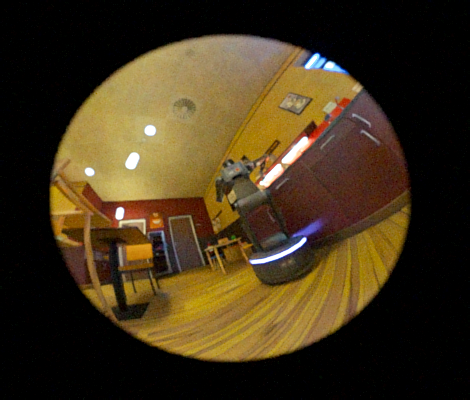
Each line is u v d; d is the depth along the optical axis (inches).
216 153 110.21
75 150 29.46
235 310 13.90
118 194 95.61
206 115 68.24
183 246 119.45
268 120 61.18
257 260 23.86
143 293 29.50
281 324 6.71
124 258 73.44
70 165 32.63
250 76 44.09
